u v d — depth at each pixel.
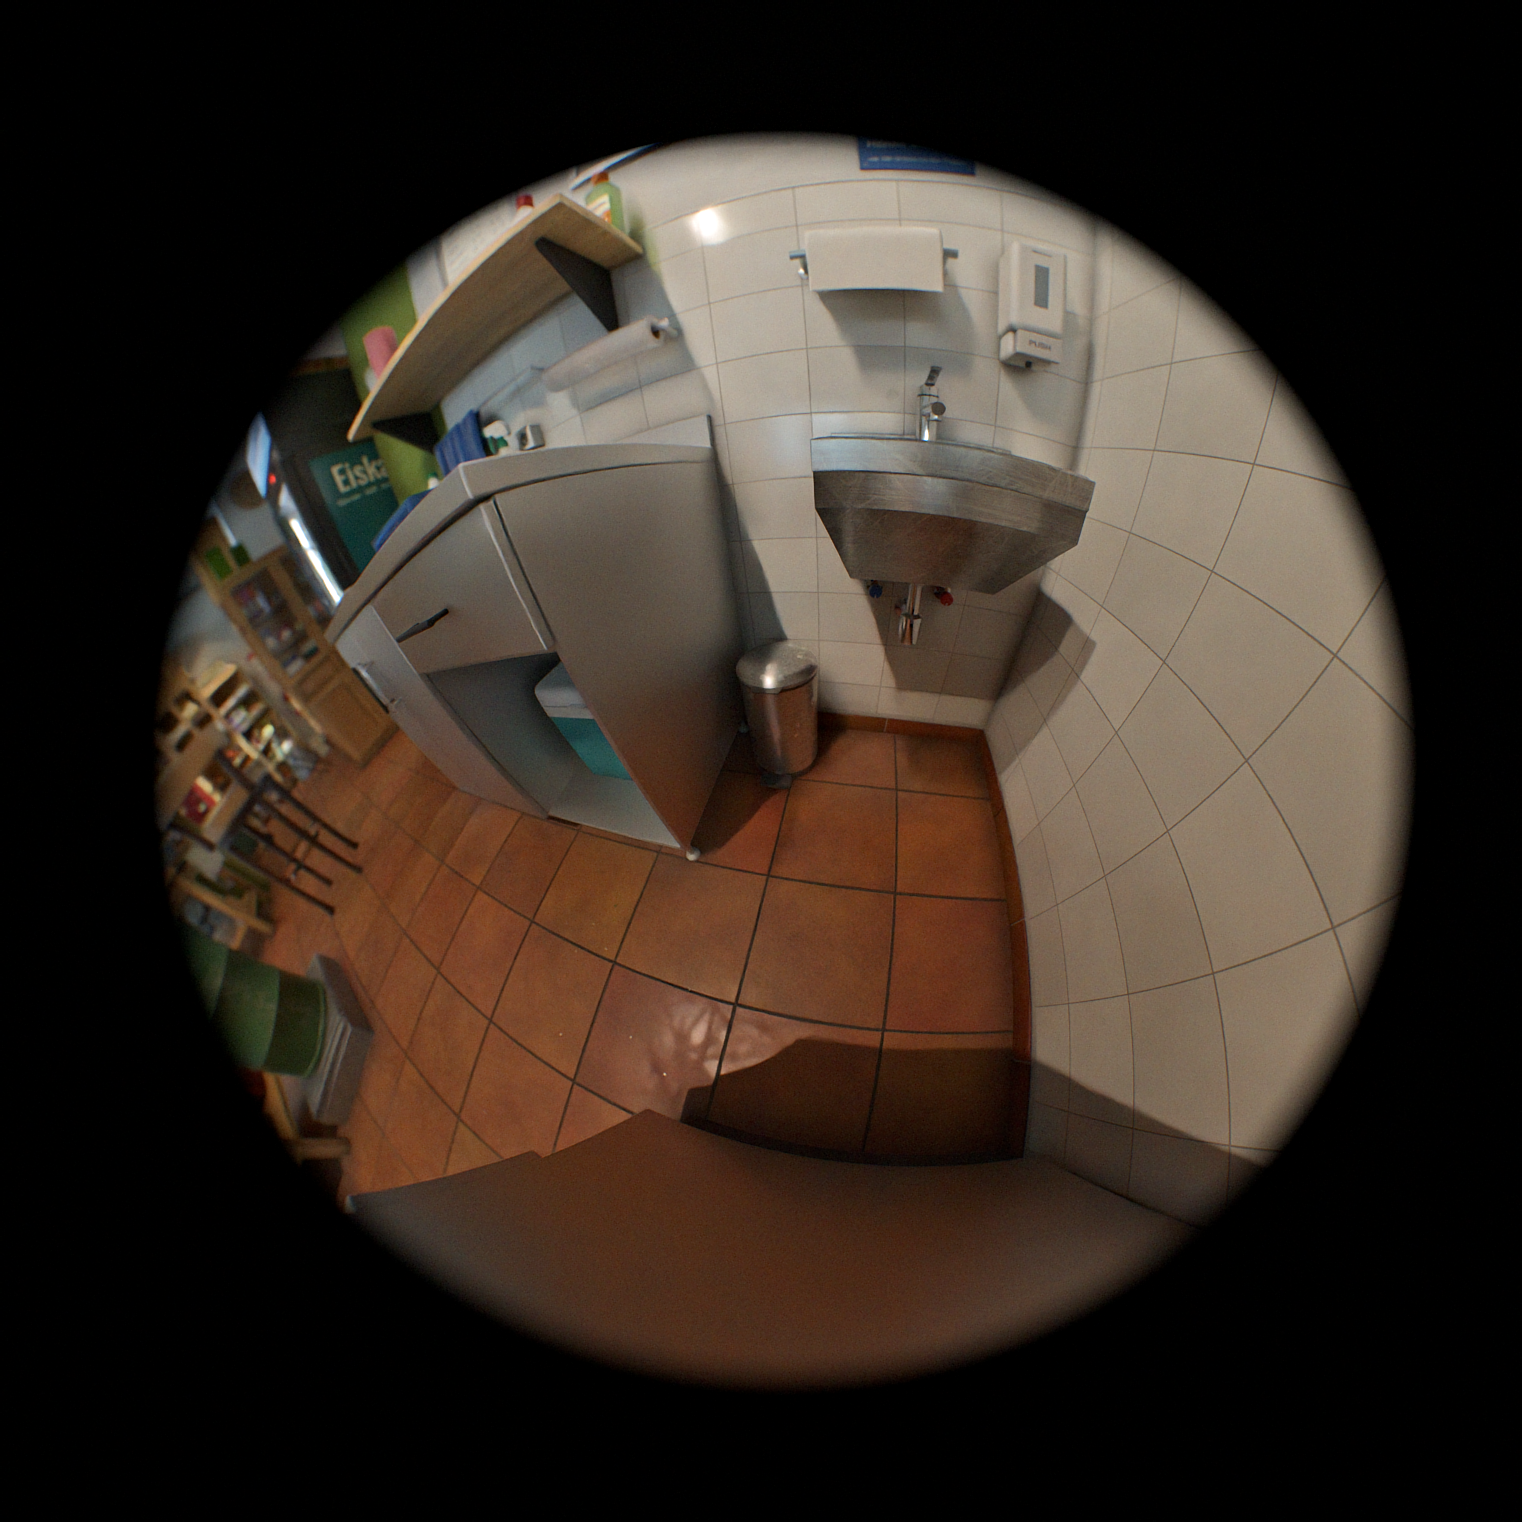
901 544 0.425
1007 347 0.221
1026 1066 0.383
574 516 0.285
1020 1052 0.420
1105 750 0.411
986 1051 0.462
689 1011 0.587
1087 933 0.376
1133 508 0.258
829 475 0.327
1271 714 0.111
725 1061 0.512
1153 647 0.288
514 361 0.294
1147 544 0.254
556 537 0.272
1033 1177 0.169
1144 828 0.303
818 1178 0.242
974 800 0.900
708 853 0.861
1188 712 0.233
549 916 0.736
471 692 0.540
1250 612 0.119
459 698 0.512
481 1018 0.512
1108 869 0.366
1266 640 0.106
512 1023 0.521
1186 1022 0.138
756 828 0.905
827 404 0.430
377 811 1.054
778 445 0.517
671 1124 0.329
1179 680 0.245
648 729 0.540
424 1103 0.290
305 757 1.522
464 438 0.400
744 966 0.659
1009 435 0.379
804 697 0.801
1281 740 0.100
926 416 0.363
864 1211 0.168
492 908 0.740
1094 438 0.276
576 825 0.947
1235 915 0.129
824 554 0.706
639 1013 0.579
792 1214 0.162
